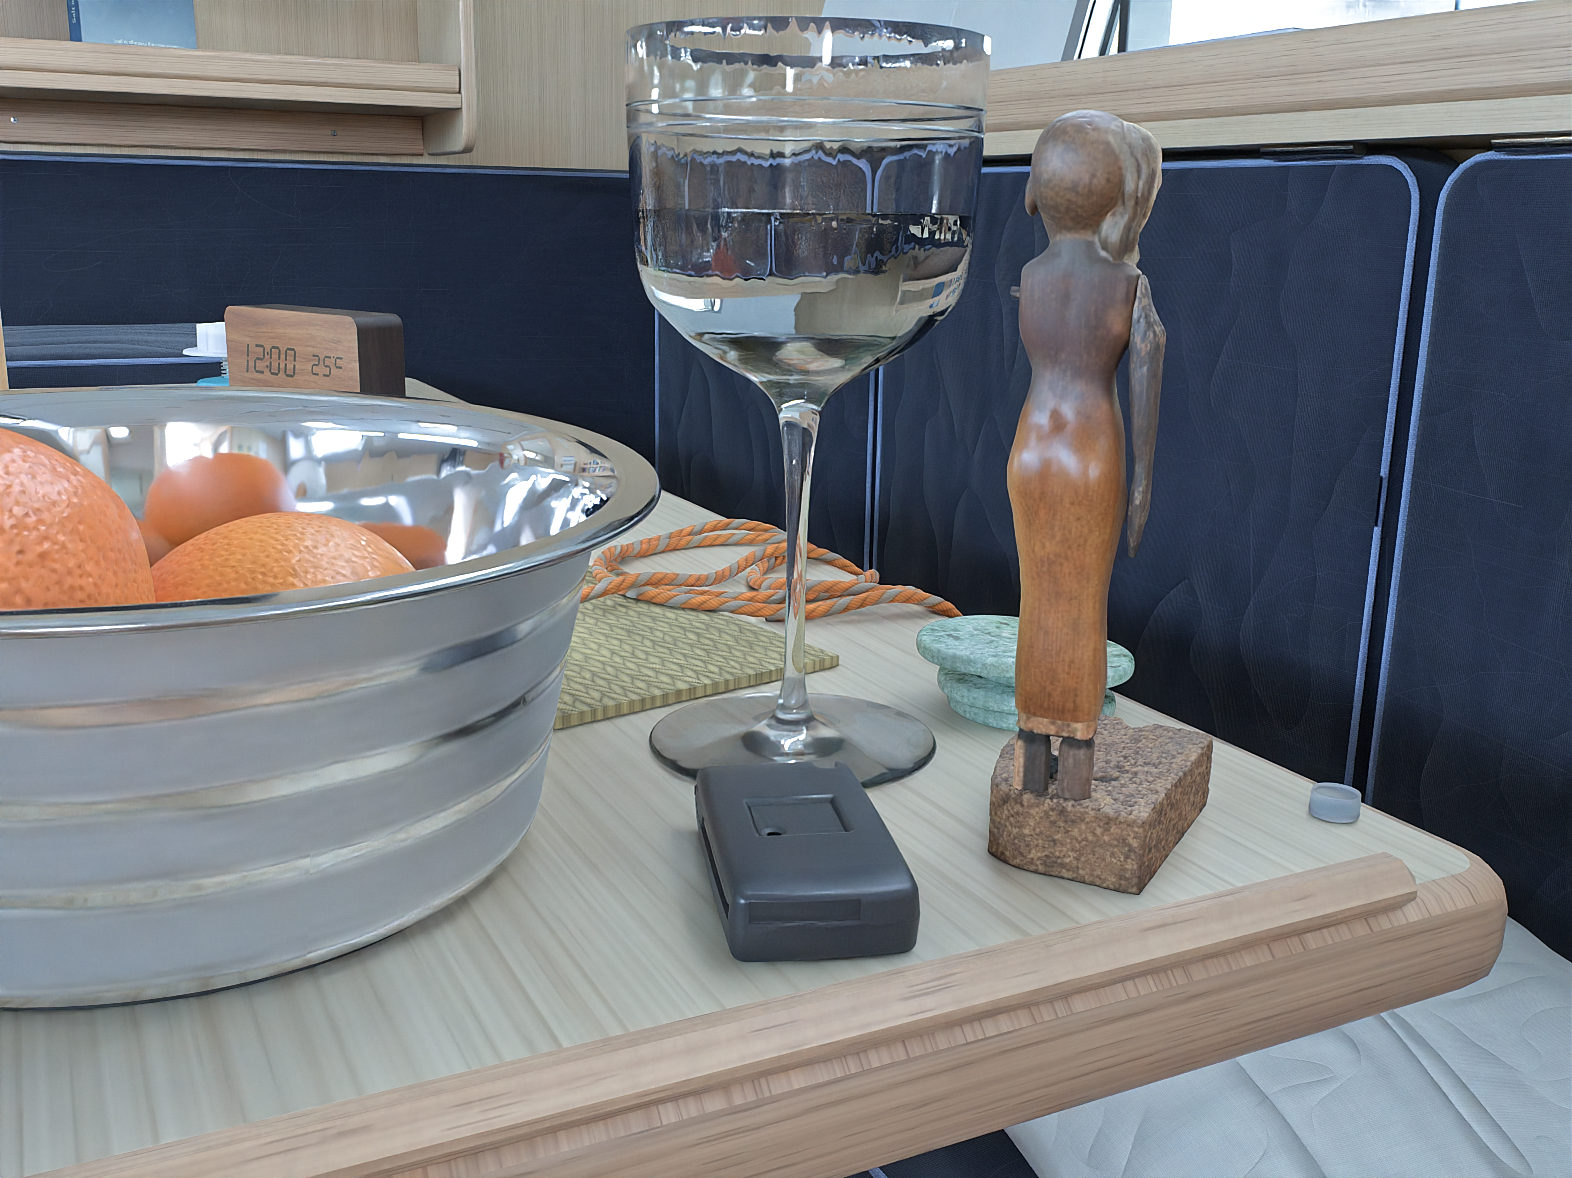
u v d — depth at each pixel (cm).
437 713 27.6
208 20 165.8
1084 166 28.9
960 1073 27.2
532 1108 23.3
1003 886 32.8
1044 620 32.0
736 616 54.2
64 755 24.0
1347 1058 62.5
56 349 125.5
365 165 170.6
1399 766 95.1
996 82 121.9
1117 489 30.8
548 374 184.4
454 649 27.3
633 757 40.1
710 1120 25.0
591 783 38.2
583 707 42.7
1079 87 112.6
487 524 39.4
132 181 159.2
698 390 178.2
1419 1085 61.3
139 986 26.3
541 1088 23.5
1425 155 92.1
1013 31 165.6
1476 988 68.0
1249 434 103.7
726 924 29.4
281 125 170.3
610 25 186.0
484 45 179.7
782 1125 25.6
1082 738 32.5
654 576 54.5
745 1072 24.9
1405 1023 64.7
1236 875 33.6
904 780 38.8
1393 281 92.4
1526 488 84.8
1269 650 104.1
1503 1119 60.6
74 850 24.8
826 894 28.9
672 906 31.5
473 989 28.0
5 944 25.5
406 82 158.5
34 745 23.8
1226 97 99.2
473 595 27.1
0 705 23.4
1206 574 108.6
